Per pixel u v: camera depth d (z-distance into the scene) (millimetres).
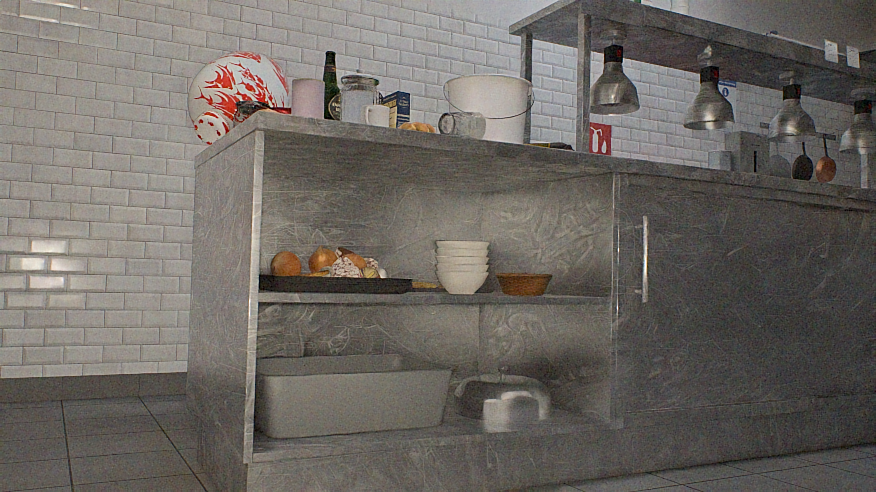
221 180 1885
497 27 4134
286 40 3570
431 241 2576
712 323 2225
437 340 2576
